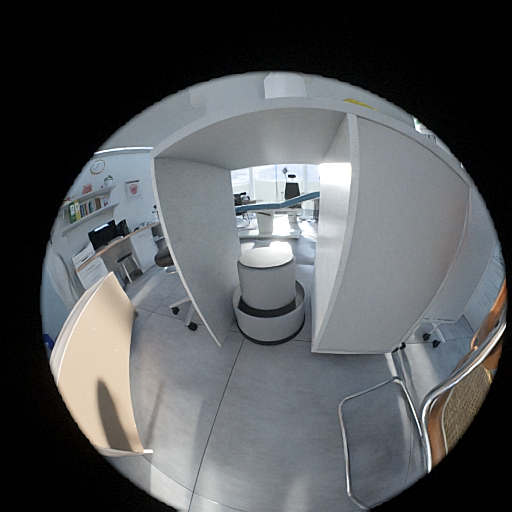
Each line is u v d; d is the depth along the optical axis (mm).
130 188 956
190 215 360
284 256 569
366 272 282
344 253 260
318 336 467
